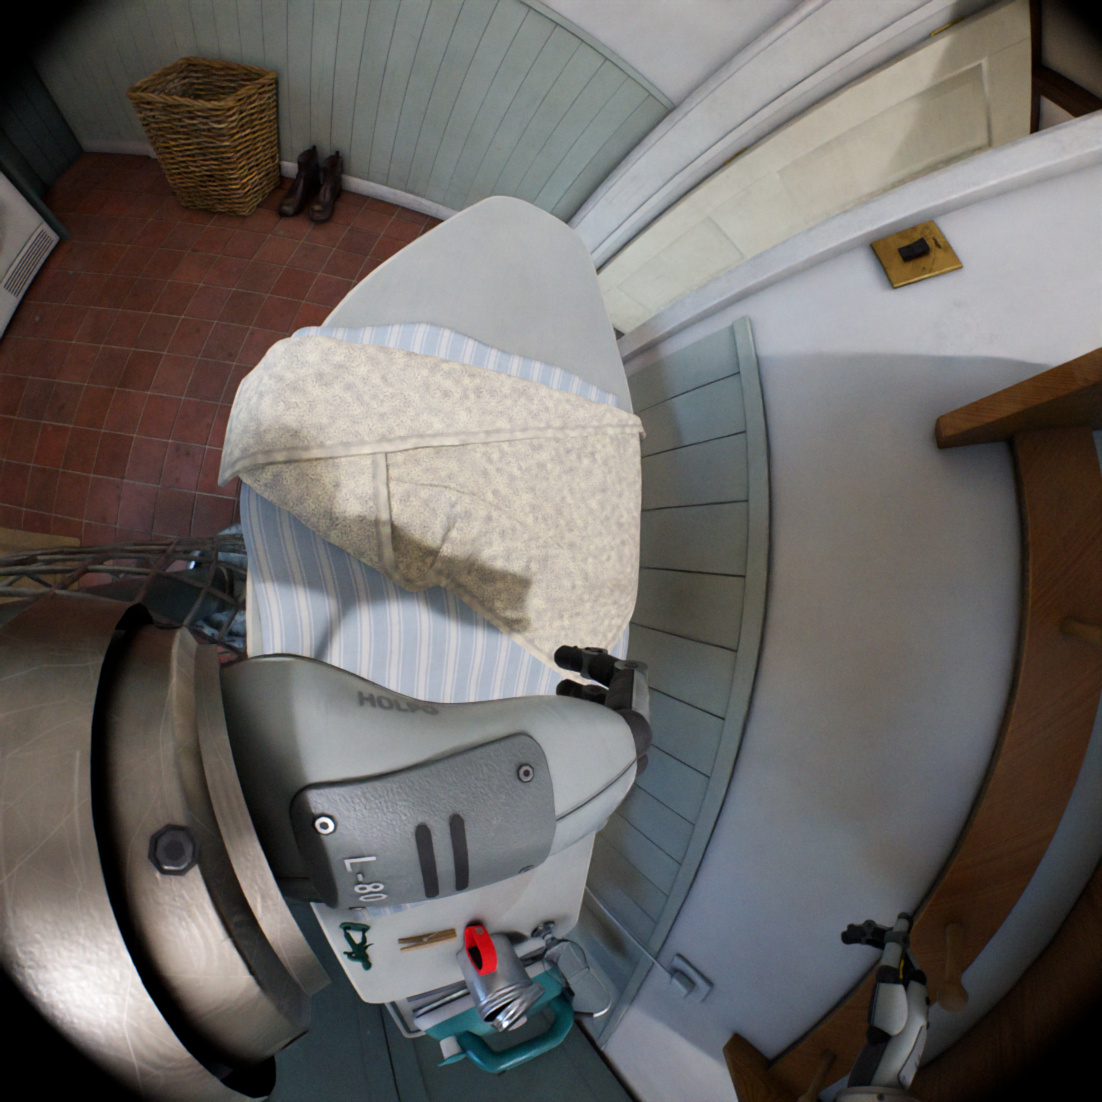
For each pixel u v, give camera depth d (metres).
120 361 0.343
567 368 0.316
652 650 0.440
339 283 0.805
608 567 0.329
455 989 0.161
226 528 0.542
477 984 0.130
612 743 0.056
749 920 0.178
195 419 0.554
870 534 0.225
